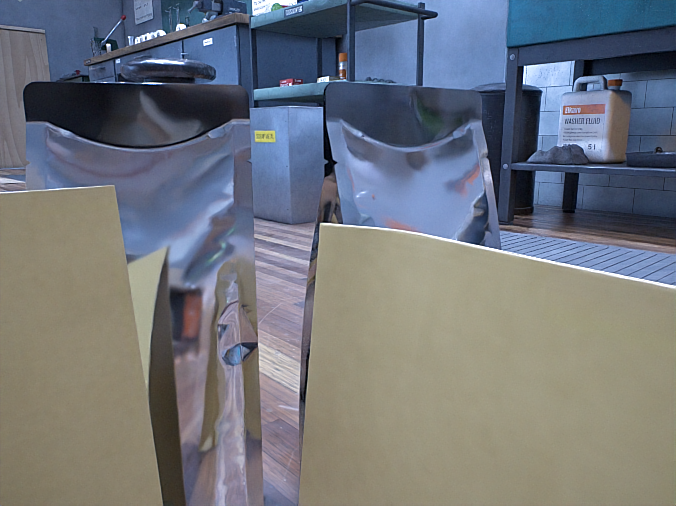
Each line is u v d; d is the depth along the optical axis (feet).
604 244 5.152
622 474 0.312
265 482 1.641
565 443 0.338
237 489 1.251
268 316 3.134
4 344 0.760
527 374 0.358
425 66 9.227
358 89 1.168
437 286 0.418
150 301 1.152
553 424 0.344
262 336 2.824
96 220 0.867
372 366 0.469
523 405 0.360
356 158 1.167
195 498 1.213
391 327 0.454
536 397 0.353
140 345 1.149
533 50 5.705
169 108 1.192
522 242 5.186
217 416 1.196
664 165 5.215
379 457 0.463
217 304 1.181
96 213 0.868
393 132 1.237
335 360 0.499
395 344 0.451
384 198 1.195
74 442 0.839
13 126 16.664
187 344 1.166
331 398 0.503
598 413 0.323
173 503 1.202
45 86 1.144
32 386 0.789
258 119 6.514
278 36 9.745
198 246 1.178
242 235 1.199
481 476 0.386
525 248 4.904
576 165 5.685
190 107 1.200
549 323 0.347
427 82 9.243
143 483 0.940
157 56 11.568
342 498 0.498
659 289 0.297
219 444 1.208
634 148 6.949
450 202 1.295
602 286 0.321
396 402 0.449
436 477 0.417
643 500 0.304
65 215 0.829
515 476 0.365
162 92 1.184
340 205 1.130
